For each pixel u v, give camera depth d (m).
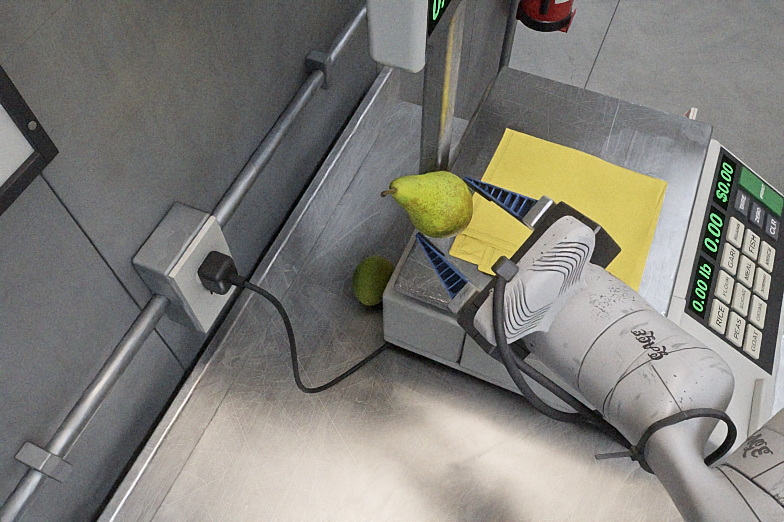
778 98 2.283
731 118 2.237
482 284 0.696
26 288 0.471
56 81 0.431
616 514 0.724
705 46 2.424
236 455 0.761
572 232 0.379
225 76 0.617
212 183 0.663
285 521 0.723
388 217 0.935
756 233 0.806
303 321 0.850
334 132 0.933
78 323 0.540
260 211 0.792
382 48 0.504
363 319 0.851
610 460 0.755
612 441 0.766
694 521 0.310
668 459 0.326
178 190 0.609
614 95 2.299
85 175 0.487
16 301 0.466
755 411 0.701
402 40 0.489
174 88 0.551
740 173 0.826
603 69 2.367
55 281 0.497
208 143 0.630
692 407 0.343
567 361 0.396
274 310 0.852
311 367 0.817
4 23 0.382
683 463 0.319
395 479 0.745
